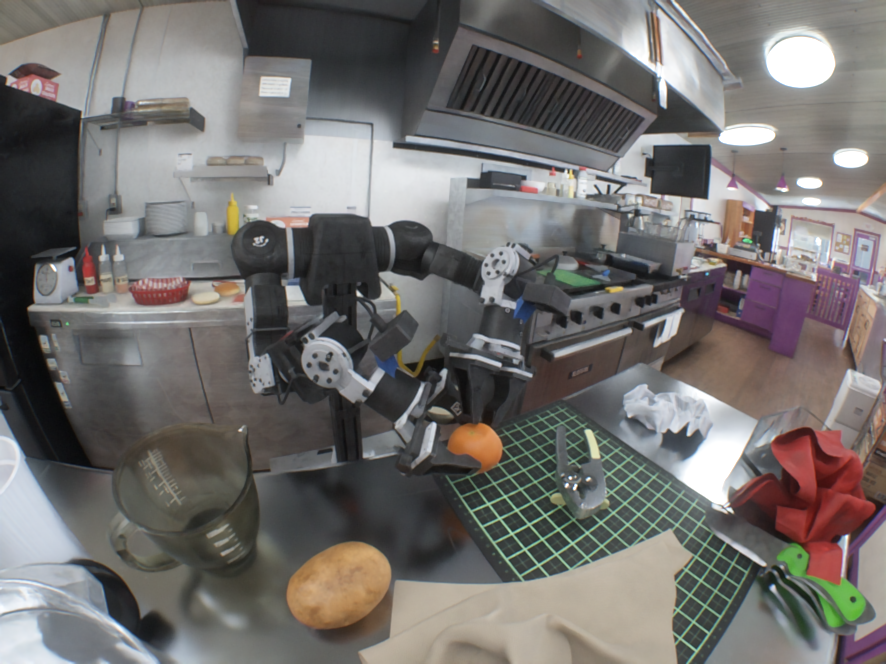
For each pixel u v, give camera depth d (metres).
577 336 1.354
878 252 3.412
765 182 4.606
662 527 0.243
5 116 0.357
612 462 0.372
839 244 4.855
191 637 0.089
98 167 1.113
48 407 0.588
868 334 1.249
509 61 1.375
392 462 0.385
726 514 0.214
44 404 0.567
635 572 0.181
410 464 0.251
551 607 0.174
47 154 0.671
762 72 1.360
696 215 2.352
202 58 1.261
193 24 1.174
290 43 1.449
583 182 1.888
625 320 1.553
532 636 0.122
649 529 0.246
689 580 0.157
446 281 1.905
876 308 1.163
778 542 0.126
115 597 0.072
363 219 0.575
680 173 2.677
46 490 0.129
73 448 0.668
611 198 1.919
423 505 0.317
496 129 1.755
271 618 0.144
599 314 1.377
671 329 1.730
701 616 0.107
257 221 0.515
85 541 0.113
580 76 1.504
